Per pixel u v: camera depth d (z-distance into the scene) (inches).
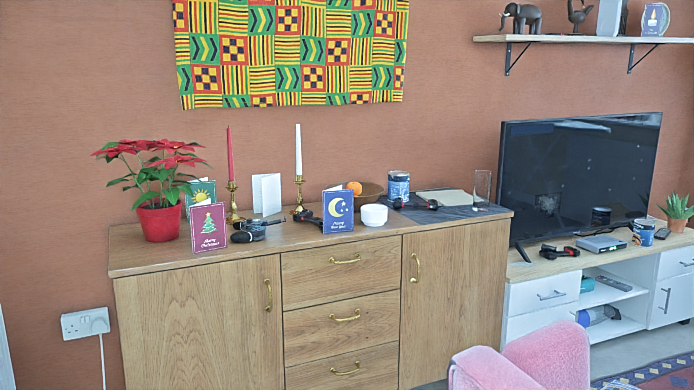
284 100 73.95
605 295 97.13
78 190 68.84
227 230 68.98
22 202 66.53
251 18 69.32
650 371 91.14
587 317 97.98
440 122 89.61
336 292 68.35
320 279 66.89
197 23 66.81
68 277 70.86
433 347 77.61
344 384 72.42
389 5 77.27
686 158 119.14
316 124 80.36
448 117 90.04
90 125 67.62
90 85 66.55
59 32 63.87
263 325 65.07
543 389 20.68
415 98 86.47
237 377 65.28
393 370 75.47
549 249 91.71
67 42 64.45
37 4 62.33
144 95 69.40
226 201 77.37
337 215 67.50
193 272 59.76
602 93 103.66
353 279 68.96
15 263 67.84
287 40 72.05
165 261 58.48
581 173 93.82
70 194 68.56
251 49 70.39
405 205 78.47
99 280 72.60
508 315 84.22
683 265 100.54
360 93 78.65
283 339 66.91
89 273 71.85
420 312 75.00
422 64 85.51
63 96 65.62
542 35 83.45
